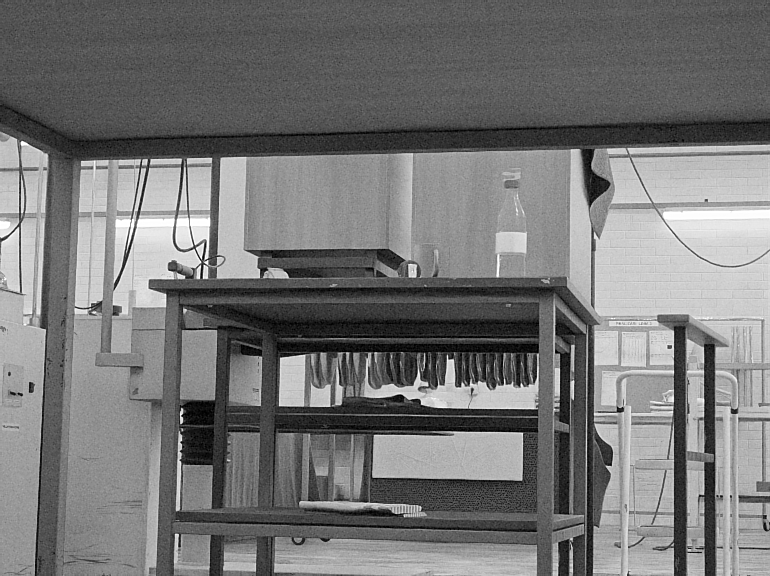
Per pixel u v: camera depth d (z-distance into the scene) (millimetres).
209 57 1919
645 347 13831
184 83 2050
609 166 4179
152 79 2033
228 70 1979
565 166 3614
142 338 4936
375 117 2222
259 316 3954
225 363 4249
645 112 2157
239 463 8797
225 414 4236
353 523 3311
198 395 4875
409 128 2288
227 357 4255
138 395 4917
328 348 4692
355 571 4839
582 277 3873
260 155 2363
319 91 2078
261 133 2343
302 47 1865
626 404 13810
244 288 3360
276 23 1768
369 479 9996
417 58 1903
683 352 4515
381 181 3864
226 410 4237
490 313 3763
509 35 1796
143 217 14792
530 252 3608
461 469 9920
